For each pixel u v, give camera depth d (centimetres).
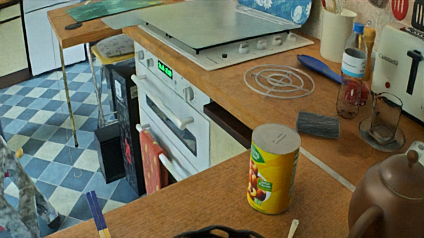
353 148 63.4
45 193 183.5
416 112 69.7
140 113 153.2
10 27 291.8
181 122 102.9
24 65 317.2
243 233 29.9
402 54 70.2
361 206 37.1
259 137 47.9
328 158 61.0
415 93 68.9
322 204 50.6
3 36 289.8
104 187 192.5
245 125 84.6
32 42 315.4
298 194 52.9
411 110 70.9
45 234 156.3
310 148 63.8
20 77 322.8
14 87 315.1
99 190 190.0
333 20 99.1
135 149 174.7
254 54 104.7
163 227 47.0
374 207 33.9
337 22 98.4
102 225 45.4
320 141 65.8
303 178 56.3
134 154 175.3
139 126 142.2
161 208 50.3
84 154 219.6
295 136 48.2
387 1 86.7
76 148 225.2
